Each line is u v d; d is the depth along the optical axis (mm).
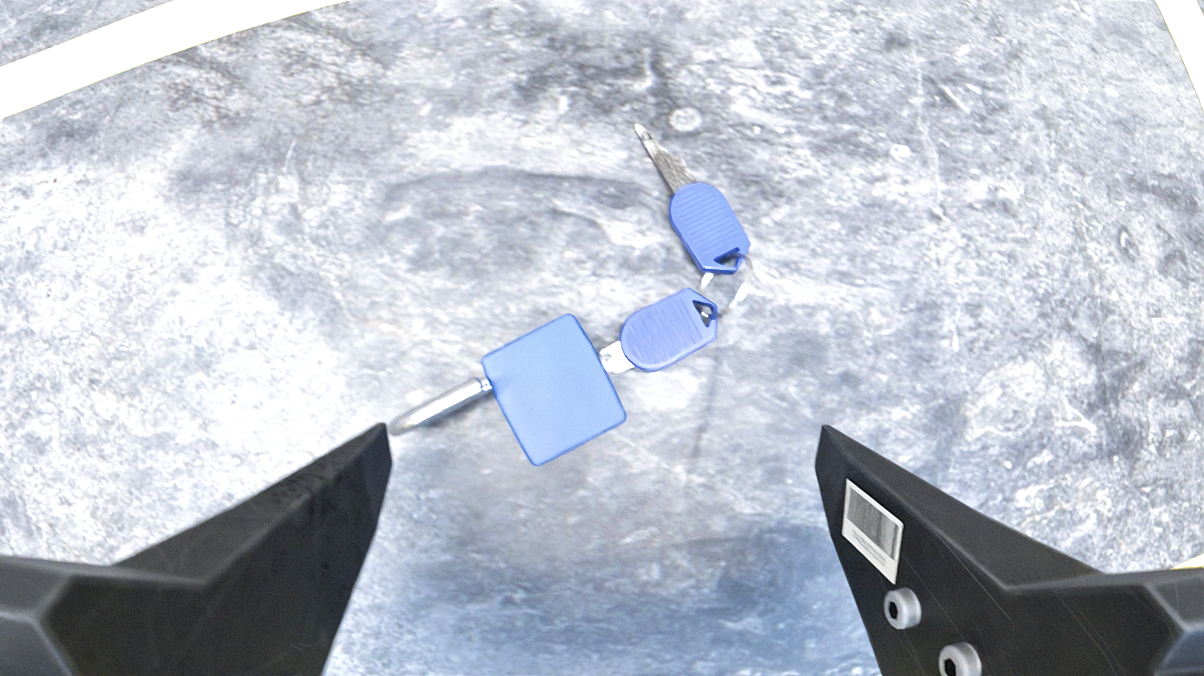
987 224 175
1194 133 184
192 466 160
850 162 177
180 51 179
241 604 75
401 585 157
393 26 181
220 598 71
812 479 163
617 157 176
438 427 163
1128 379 169
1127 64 187
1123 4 192
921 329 170
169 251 169
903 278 172
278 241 170
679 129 177
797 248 173
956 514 87
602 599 157
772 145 177
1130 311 173
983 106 182
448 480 161
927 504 90
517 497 161
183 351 164
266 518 85
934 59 184
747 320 169
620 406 154
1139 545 161
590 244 172
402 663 153
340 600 102
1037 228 176
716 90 179
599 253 171
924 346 169
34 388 161
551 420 153
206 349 165
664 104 178
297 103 176
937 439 165
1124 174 180
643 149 176
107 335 164
